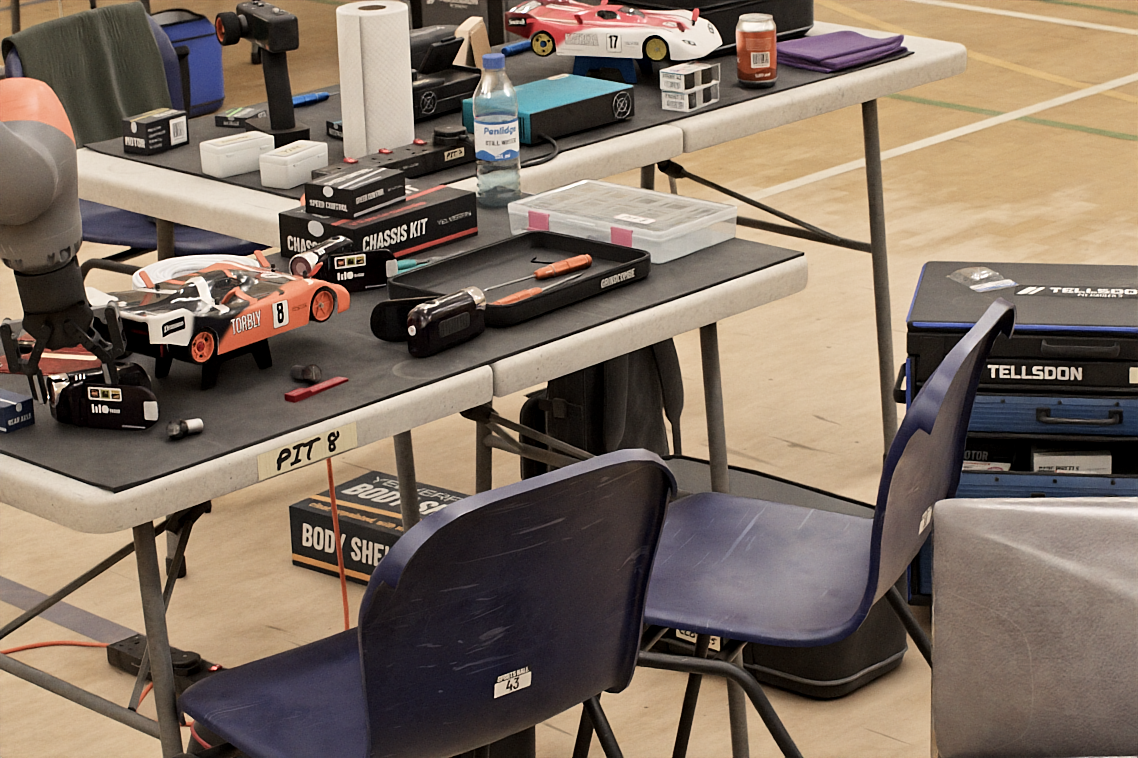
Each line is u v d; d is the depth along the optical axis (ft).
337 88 17.064
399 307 12.490
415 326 12.267
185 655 15.321
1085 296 15.555
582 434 17.156
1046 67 28.098
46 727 14.992
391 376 12.106
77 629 16.168
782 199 23.957
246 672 11.732
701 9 17.241
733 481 15.724
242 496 18.030
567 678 11.135
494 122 14.347
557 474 10.551
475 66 16.964
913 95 27.192
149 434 11.547
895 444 11.536
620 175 24.855
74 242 11.350
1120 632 10.476
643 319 12.816
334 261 13.163
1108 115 26.239
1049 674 10.589
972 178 24.365
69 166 11.200
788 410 19.132
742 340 20.538
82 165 15.665
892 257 22.299
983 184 24.176
